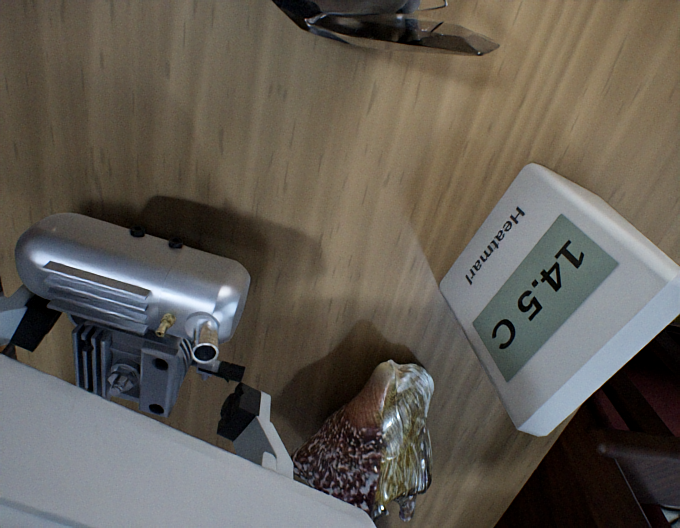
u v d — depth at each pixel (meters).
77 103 0.181
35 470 0.111
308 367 0.261
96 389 0.169
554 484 0.401
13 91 0.178
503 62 0.178
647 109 0.190
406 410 0.250
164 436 0.140
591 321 0.152
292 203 0.207
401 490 0.254
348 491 0.239
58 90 0.178
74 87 0.178
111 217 0.207
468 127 0.191
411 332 0.250
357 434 0.238
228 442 0.294
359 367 0.263
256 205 0.207
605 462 0.393
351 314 0.242
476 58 0.177
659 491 0.429
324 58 0.175
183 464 0.137
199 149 0.192
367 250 0.221
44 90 0.178
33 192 0.200
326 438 0.248
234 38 0.171
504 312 0.187
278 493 0.152
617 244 0.151
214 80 0.178
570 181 0.199
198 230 0.212
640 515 0.355
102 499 0.115
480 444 0.304
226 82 0.179
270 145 0.192
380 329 0.248
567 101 0.187
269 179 0.200
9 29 0.166
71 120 0.184
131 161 0.194
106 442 0.127
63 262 0.141
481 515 0.350
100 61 0.173
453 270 0.226
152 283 0.143
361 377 0.267
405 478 0.255
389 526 0.354
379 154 0.196
